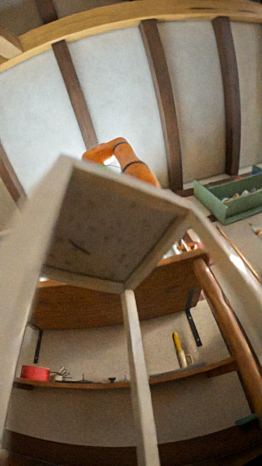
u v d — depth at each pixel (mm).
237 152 1791
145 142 1902
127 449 338
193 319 838
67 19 1089
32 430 454
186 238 1412
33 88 1567
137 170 627
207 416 373
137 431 208
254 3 792
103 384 442
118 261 550
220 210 1369
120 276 596
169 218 461
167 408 473
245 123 1713
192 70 1451
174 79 1521
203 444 266
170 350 732
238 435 236
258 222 1225
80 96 1521
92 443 387
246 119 1684
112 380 483
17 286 99
